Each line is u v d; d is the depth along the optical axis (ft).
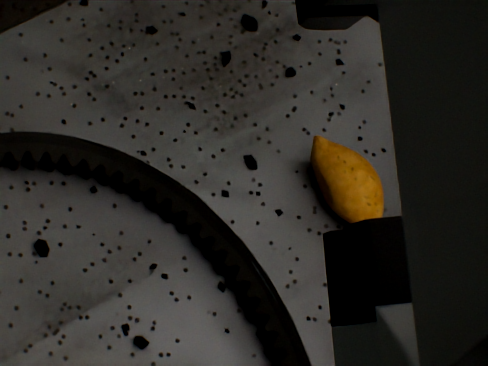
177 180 1.492
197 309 1.450
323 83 1.584
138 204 1.470
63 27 1.513
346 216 1.500
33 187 1.442
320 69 1.589
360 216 1.493
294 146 1.546
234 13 1.581
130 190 1.464
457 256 0.289
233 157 1.520
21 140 1.410
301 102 1.567
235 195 1.506
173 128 1.511
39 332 1.393
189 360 1.429
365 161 1.503
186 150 1.507
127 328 1.417
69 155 1.424
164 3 1.559
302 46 1.592
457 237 0.289
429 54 0.296
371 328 0.433
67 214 1.443
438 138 0.294
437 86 0.293
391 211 1.554
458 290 0.290
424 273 0.307
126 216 1.461
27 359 1.380
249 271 1.437
